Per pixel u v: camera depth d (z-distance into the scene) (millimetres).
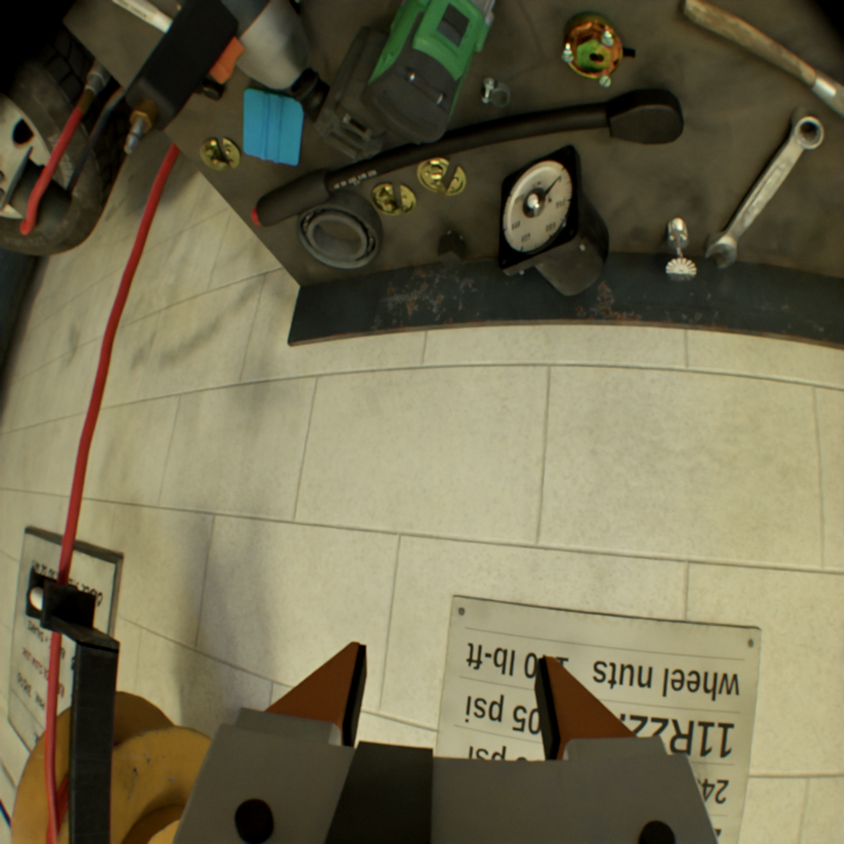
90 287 1404
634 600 591
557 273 539
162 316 1107
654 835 64
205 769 71
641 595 589
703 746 519
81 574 1036
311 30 397
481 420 714
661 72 372
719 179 460
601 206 564
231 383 933
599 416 651
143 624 917
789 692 490
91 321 1327
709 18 283
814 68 274
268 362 901
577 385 670
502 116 479
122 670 925
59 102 521
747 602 533
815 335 500
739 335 592
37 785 419
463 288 706
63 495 1184
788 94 322
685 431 602
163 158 1377
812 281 510
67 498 1168
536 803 72
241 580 826
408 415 760
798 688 485
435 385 753
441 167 564
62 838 350
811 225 448
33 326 1694
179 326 1060
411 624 695
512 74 427
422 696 669
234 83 454
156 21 343
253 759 74
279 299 927
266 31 336
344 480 781
